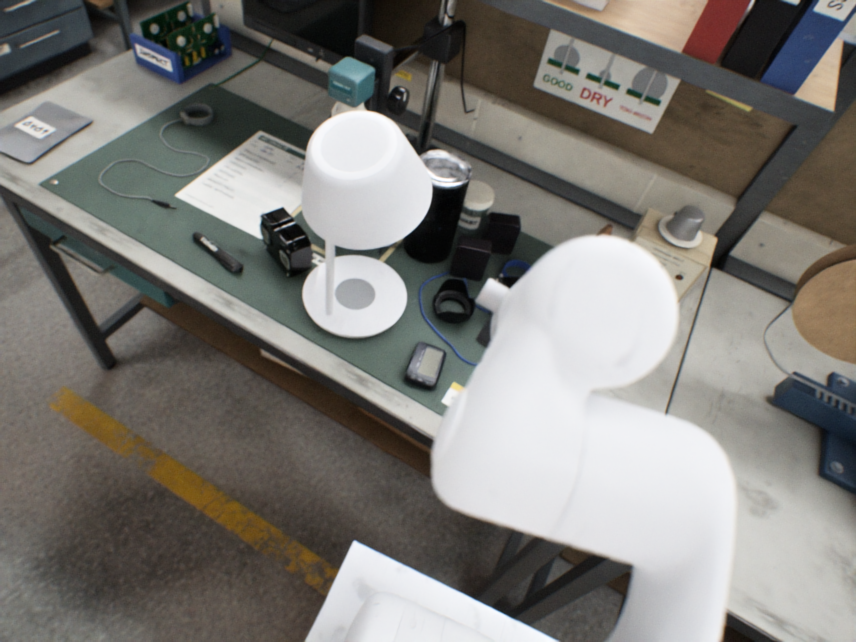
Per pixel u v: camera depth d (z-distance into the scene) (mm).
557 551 1069
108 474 1671
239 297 1013
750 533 874
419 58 1365
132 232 1072
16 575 1484
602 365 258
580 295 260
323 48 1234
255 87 1416
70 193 1111
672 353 1073
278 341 971
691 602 242
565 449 250
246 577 1553
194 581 1531
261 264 1067
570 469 248
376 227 780
